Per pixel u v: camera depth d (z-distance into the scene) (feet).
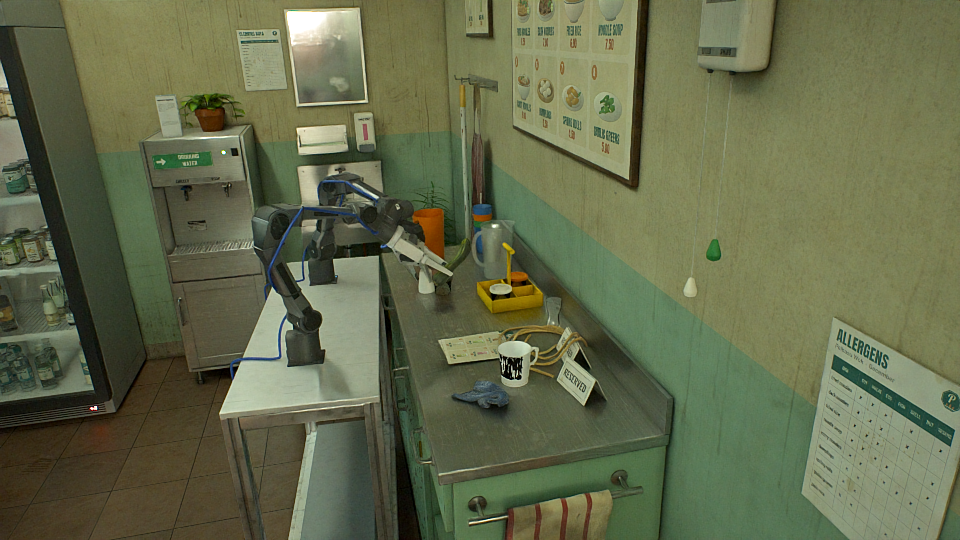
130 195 11.054
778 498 3.411
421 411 4.919
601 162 5.079
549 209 6.693
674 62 3.959
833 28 2.692
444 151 12.047
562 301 6.416
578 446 4.420
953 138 2.222
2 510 8.315
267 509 8.184
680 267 4.160
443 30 11.309
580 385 4.975
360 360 5.648
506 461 4.290
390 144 11.773
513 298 6.549
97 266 10.163
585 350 5.732
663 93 4.132
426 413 4.859
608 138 4.898
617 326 5.274
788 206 3.085
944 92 2.236
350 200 11.724
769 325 3.326
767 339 3.355
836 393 2.886
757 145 3.263
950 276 2.290
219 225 10.886
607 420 4.702
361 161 11.758
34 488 8.708
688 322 4.136
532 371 5.409
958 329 2.282
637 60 4.305
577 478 4.517
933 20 2.247
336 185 6.672
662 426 4.534
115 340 10.571
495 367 5.493
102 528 7.952
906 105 2.390
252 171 10.519
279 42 10.761
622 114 4.615
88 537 7.814
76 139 9.893
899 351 2.542
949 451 2.354
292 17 10.635
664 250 4.347
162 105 9.698
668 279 4.336
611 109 4.789
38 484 8.785
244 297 10.799
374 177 11.868
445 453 4.391
